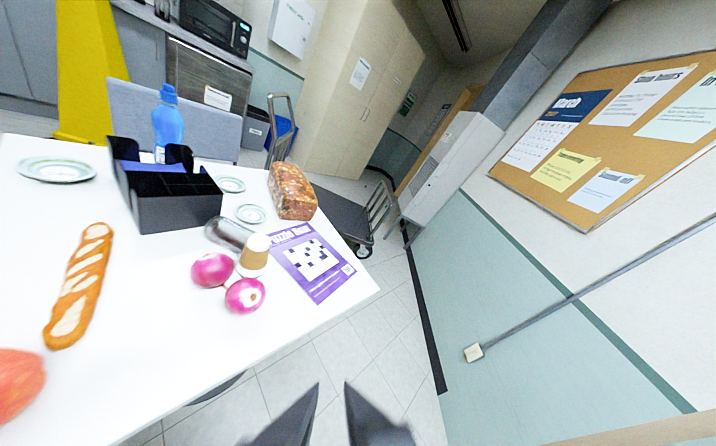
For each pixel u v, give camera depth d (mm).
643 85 1004
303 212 697
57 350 256
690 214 710
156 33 1322
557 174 1199
